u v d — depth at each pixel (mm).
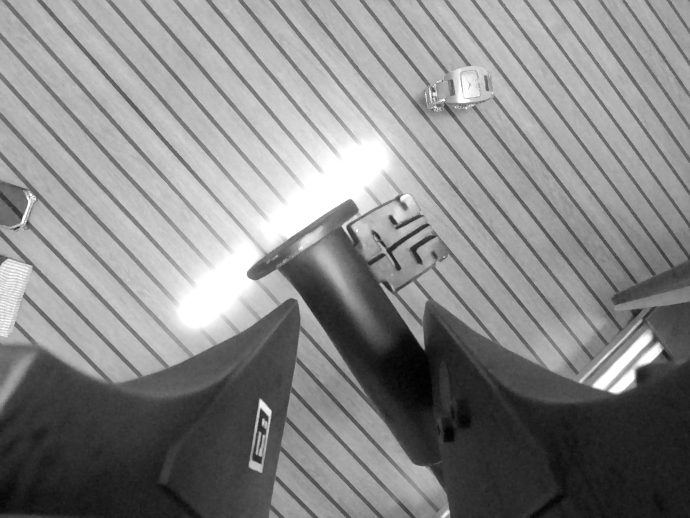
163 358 433
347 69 449
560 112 485
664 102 504
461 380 99
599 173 495
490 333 483
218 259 437
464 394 96
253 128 438
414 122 462
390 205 134
